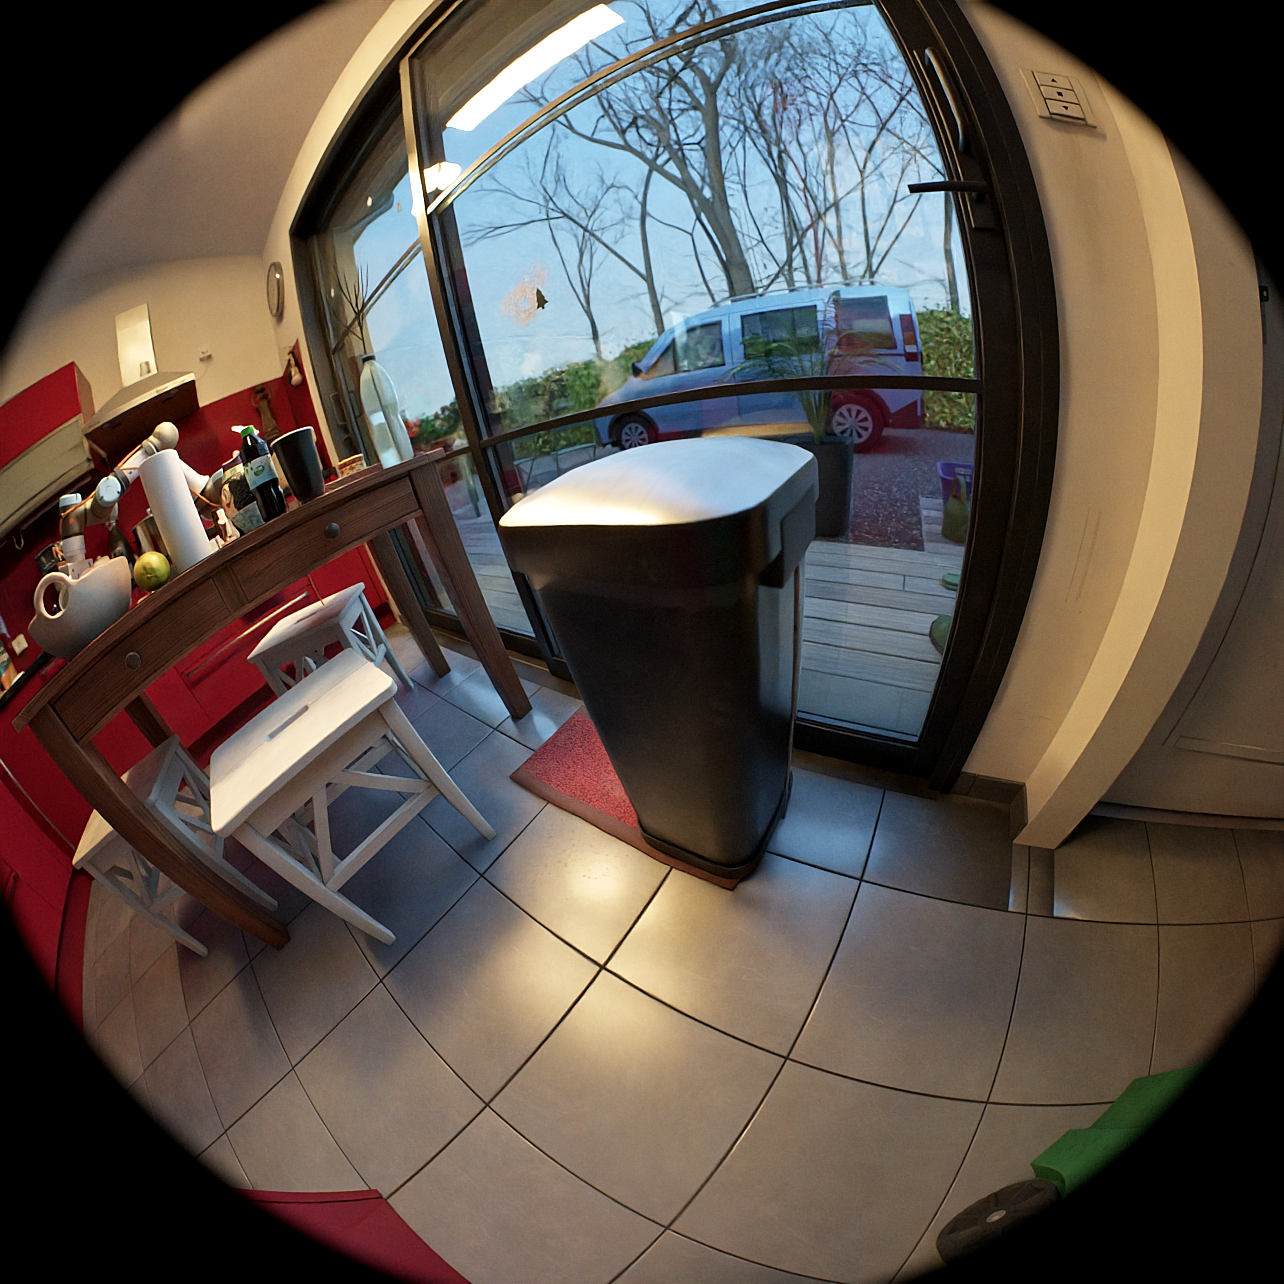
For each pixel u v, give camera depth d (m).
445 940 0.565
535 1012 0.449
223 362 1.068
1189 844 0.264
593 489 0.337
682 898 0.616
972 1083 0.202
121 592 0.309
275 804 0.400
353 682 0.581
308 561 0.586
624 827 0.758
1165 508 0.209
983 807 0.593
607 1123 0.281
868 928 0.487
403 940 0.557
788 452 0.390
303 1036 0.319
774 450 0.385
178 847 0.349
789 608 0.446
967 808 0.606
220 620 0.449
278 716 0.527
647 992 0.474
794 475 0.349
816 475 0.417
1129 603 0.295
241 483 0.523
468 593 0.917
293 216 0.685
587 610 0.392
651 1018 0.433
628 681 0.423
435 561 0.868
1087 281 0.171
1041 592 0.402
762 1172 0.186
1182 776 0.314
